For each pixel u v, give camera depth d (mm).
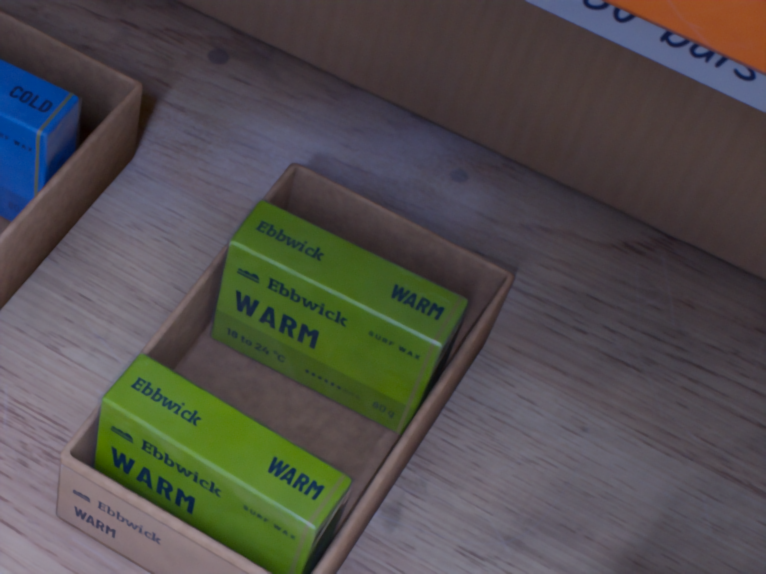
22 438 577
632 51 591
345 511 566
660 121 607
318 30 665
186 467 513
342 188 596
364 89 676
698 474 587
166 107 667
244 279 563
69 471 530
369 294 544
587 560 565
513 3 604
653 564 566
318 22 662
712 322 625
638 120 612
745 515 579
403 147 663
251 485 501
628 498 580
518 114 641
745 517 579
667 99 598
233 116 667
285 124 666
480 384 602
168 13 696
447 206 648
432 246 590
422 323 539
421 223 642
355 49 662
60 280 616
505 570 561
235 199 643
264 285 560
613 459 588
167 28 691
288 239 554
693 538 573
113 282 617
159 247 627
